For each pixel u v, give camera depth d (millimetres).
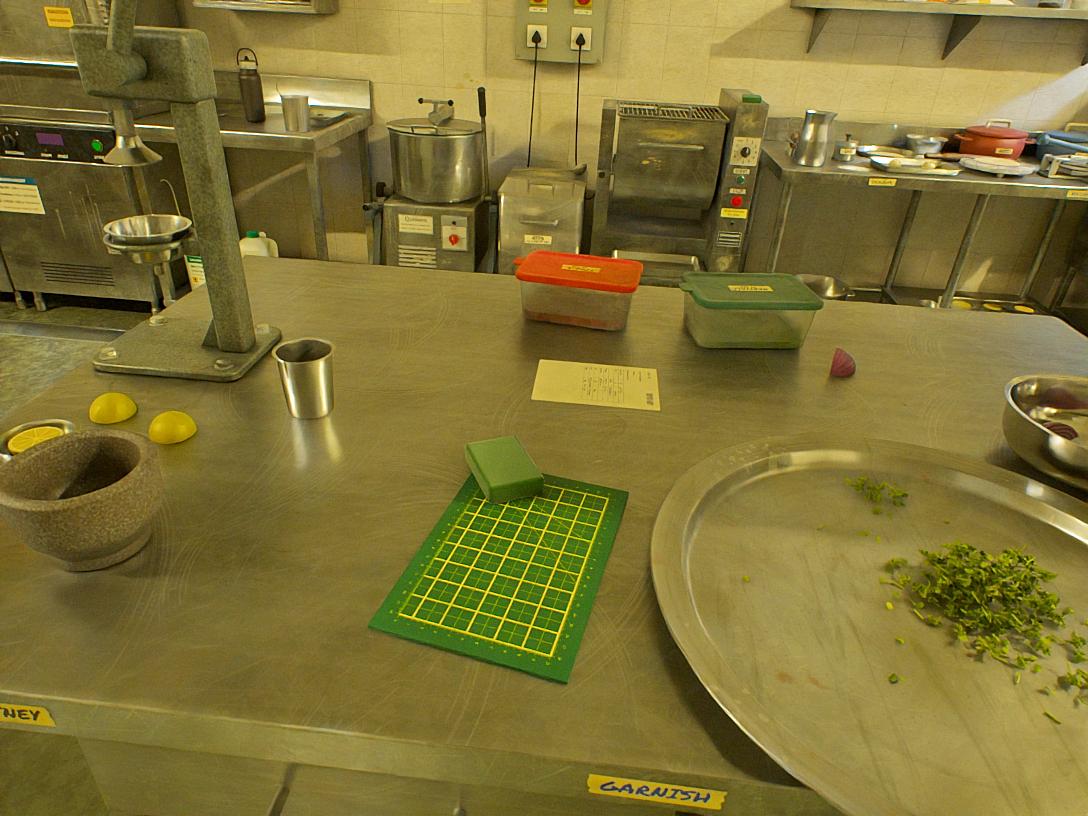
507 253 2952
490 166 3458
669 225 3255
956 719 560
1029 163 2993
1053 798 507
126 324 3240
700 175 2854
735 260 2919
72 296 3491
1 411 2556
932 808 496
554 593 655
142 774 604
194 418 897
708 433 920
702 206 2979
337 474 806
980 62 3038
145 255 943
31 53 2726
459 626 616
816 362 1121
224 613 622
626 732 538
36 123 2830
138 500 643
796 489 817
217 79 3367
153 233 1009
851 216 3402
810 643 620
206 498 759
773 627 634
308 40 3263
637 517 763
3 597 628
